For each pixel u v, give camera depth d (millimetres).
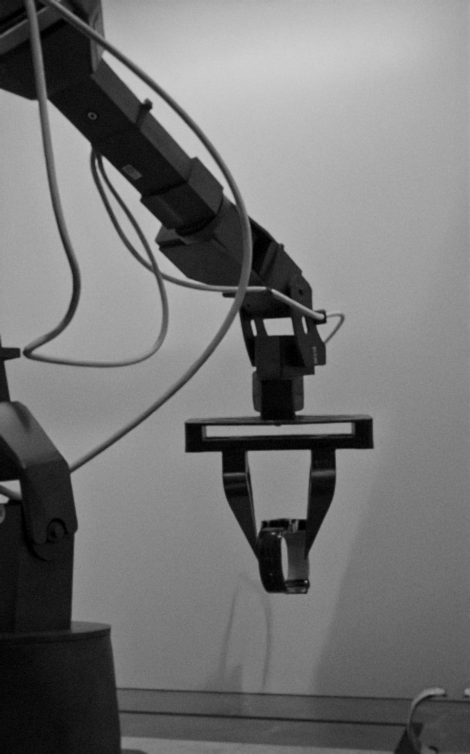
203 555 878
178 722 679
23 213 1049
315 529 640
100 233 1010
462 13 943
